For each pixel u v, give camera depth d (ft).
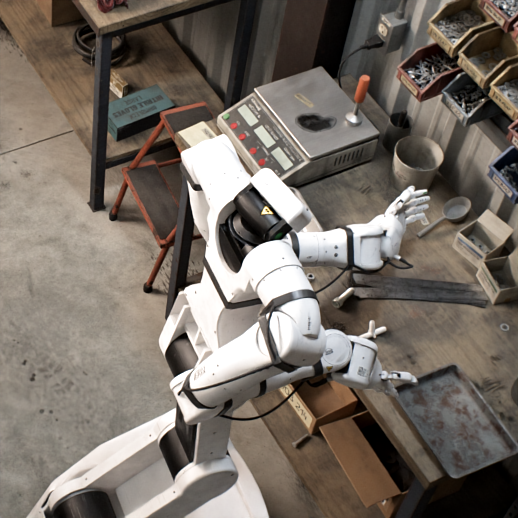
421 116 10.927
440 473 8.721
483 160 10.295
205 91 14.328
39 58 14.634
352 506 10.967
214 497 9.807
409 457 8.827
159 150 13.872
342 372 8.014
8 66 15.711
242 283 7.569
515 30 8.523
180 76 14.486
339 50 11.735
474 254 9.914
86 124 13.921
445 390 9.175
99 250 13.748
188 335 8.558
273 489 11.843
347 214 10.313
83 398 12.466
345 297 9.667
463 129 10.365
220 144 8.026
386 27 10.505
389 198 10.444
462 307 9.698
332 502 10.988
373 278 9.859
